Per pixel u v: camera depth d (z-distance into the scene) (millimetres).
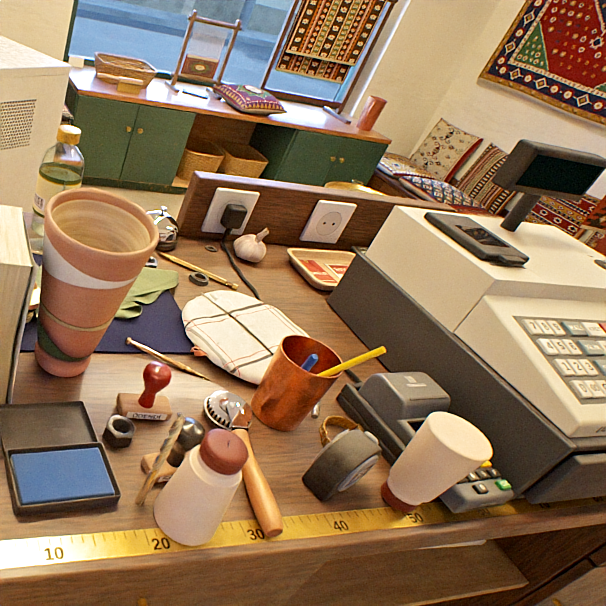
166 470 530
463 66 3753
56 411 579
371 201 1011
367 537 534
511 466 603
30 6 3012
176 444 514
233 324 742
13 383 553
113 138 3138
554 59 3164
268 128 3617
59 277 510
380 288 785
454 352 673
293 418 613
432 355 703
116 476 532
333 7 3205
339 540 524
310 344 624
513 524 588
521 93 3353
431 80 3790
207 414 619
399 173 3644
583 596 971
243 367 677
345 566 885
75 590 488
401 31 3513
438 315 704
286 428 625
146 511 507
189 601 563
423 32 3545
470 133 3705
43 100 1725
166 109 3084
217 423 600
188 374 677
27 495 479
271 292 885
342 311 855
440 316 701
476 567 935
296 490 564
